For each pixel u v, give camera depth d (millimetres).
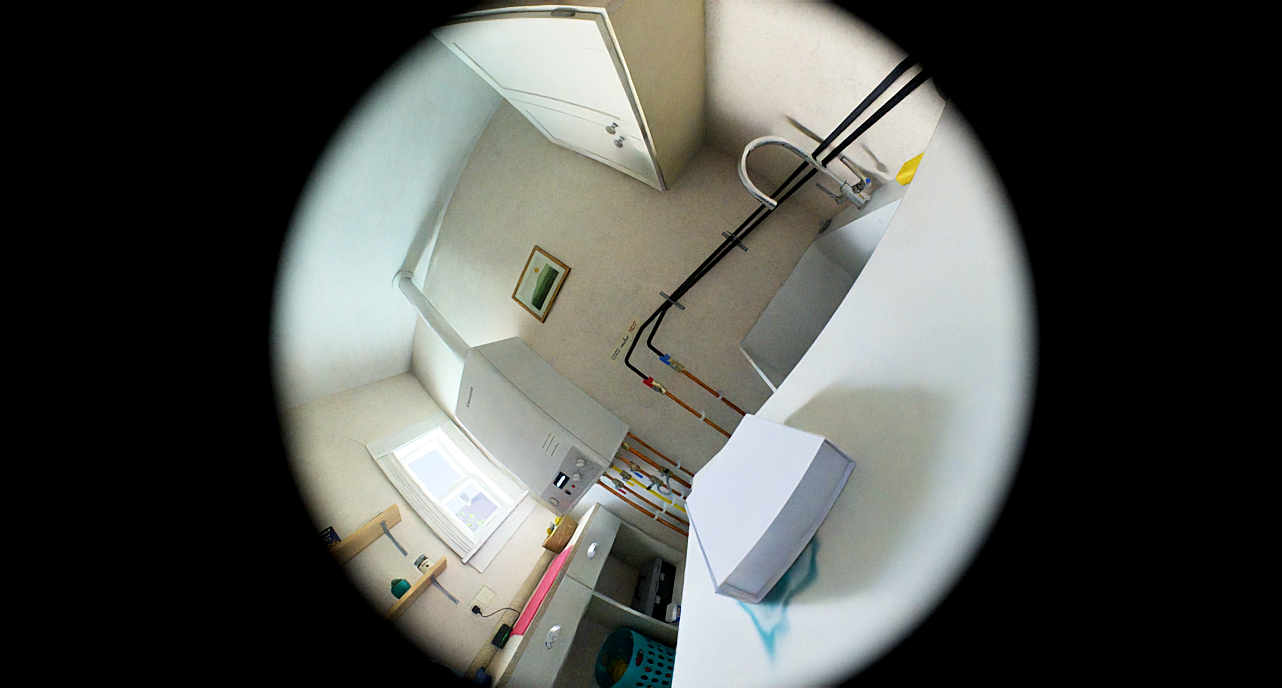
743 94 436
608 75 290
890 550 53
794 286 774
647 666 544
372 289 880
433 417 1299
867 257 534
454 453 1274
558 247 978
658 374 1004
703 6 233
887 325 128
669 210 861
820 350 199
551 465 827
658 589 971
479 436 897
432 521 820
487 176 975
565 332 1051
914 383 88
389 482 801
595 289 983
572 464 794
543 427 792
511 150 921
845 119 304
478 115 830
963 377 62
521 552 1011
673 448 1063
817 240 686
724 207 819
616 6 163
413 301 1003
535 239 992
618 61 257
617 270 949
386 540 591
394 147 590
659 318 905
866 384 123
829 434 130
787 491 97
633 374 1026
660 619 812
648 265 922
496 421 845
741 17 230
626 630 759
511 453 867
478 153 958
